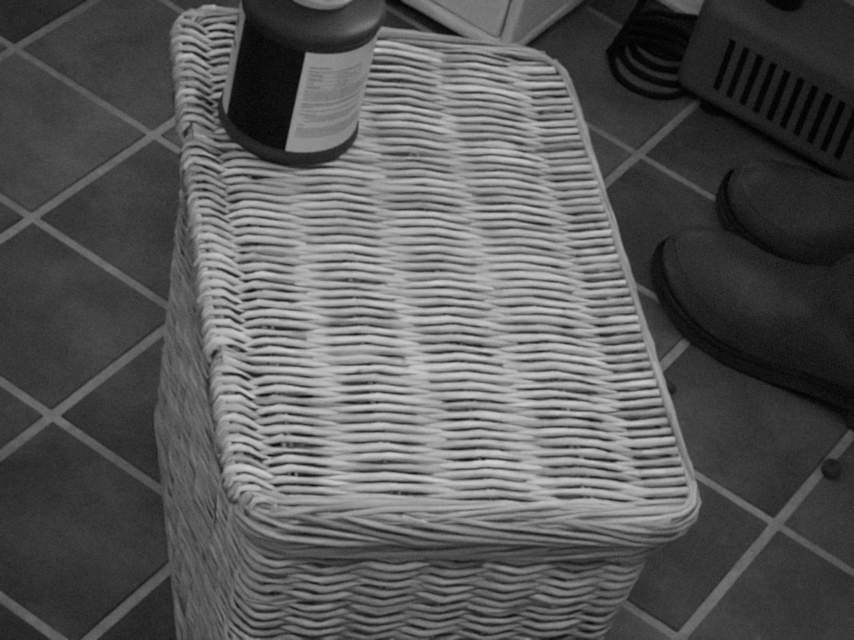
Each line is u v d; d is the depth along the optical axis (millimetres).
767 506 1810
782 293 1883
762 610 1732
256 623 1360
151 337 1806
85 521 1660
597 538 1316
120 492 1686
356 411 1344
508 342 1410
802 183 2018
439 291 1424
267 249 1419
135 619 1607
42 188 1899
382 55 1583
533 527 1304
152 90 2016
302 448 1311
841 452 1873
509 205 1497
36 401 1734
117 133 1966
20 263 1832
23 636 1578
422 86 1563
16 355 1761
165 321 1696
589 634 1417
